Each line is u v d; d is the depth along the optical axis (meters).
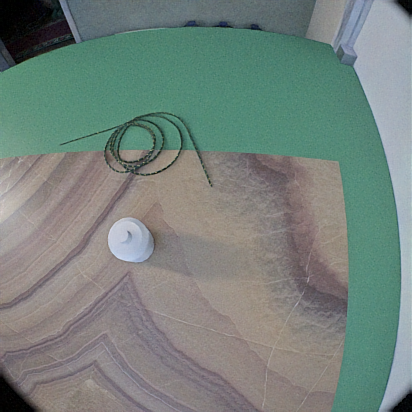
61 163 0.361
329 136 0.380
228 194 0.345
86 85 0.417
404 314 0.272
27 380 0.238
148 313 0.295
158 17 1.245
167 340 0.284
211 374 0.269
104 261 0.314
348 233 0.329
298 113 0.392
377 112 0.385
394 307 0.290
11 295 0.288
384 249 0.320
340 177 0.355
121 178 0.352
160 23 1.297
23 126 0.392
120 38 0.468
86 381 0.255
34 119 0.396
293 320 0.292
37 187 0.347
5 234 0.320
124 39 0.465
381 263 0.314
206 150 0.367
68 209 0.336
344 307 0.295
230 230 0.330
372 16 0.305
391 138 0.349
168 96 0.400
